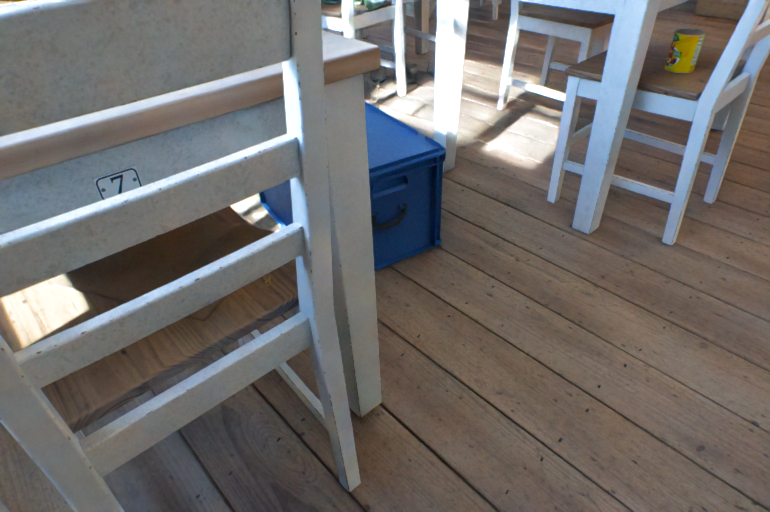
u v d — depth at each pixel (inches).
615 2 49.08
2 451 41.04
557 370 46.01
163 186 17.45
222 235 32.78
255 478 38.51
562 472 38.16
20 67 12.86
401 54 99.67
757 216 65.03
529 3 174.22
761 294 53.20
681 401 42.91
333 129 26.88
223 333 25.89
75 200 20.15
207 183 18.50
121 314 19.11
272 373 46.70
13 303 28.28
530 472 38.22
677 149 68.15
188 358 24.77
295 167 21.21
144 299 19.69
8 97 13.03
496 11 154.85
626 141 83.93
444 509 36.21
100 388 23.29
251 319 26.71
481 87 107.36
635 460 38.74
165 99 20.21
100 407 22.59
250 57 17.10
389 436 41.08
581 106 96.95
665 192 58.30
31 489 38.36
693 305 52.20
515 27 86.70
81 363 19.01
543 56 123.94
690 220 64.74
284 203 62.48
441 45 66.61
